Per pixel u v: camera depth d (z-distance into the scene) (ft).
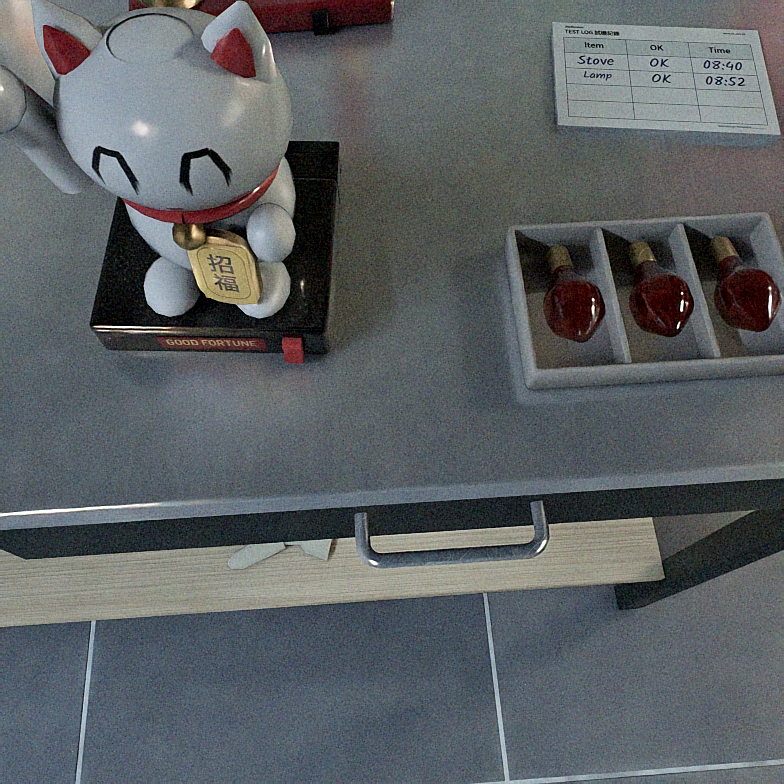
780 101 1.645
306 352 1.354
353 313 1.409
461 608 3.704
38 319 1.400
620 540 3.124
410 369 1.359
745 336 1.376
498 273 1.448
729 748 3.441
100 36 0.913
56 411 1.320
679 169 1.561
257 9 1.664
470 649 3.622
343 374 1.354
